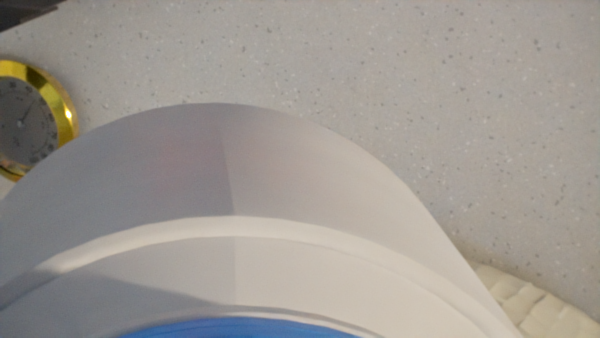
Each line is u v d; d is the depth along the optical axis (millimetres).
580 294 447
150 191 93
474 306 82
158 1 484
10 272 82
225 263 80
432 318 81
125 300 78
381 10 445
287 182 97
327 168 113
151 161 109
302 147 125
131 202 90
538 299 419
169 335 66
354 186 108
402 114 455
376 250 82
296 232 81
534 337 395
